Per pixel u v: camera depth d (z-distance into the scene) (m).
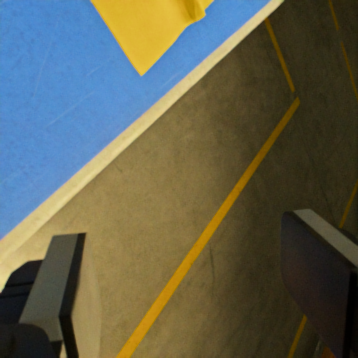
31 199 0.338
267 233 2.332
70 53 0.370
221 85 2.011
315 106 2.919
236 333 2.060
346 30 3.481
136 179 1.555
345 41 3.455
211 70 1.949
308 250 0.093
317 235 0.090
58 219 1.291
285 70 2.559
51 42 0.356
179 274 1.732
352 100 3.560
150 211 1.609
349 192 3.440
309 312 0.097
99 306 0.096
